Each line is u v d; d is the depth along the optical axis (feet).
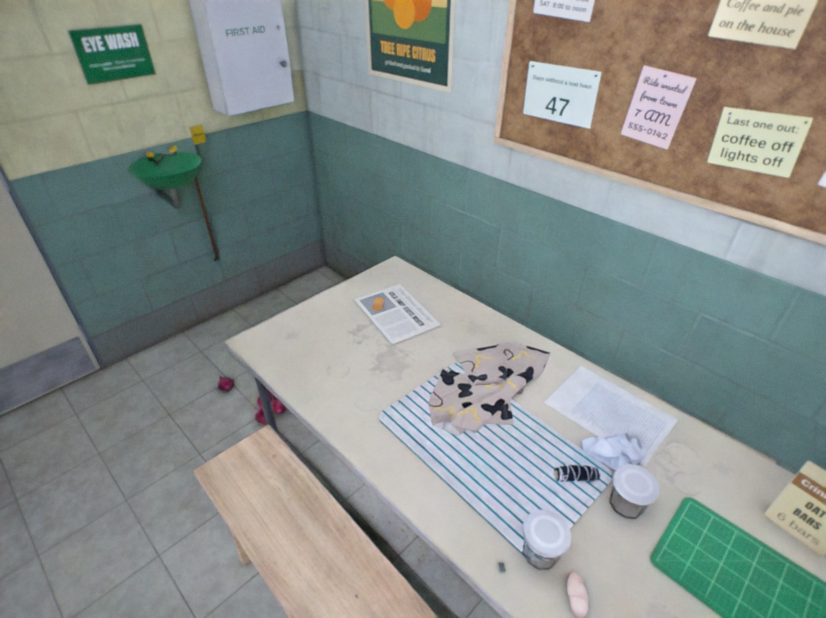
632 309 5.874
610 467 4.005
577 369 4.904
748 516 3.680
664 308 5.577
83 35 6.105
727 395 5.485
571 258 6.181
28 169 6.308
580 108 5.230
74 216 6.915
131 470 6.668
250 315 9.396
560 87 5.287
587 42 4.899
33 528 6.007
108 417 7.388
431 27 6.188
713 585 3.272
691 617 3.127
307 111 8.857
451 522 3.613
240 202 8.687
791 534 3.573
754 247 4.662
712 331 5.296
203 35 6.877
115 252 7.527
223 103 7.317
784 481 3.922
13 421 7.306
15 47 5.720
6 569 5.619
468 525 3.596
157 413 7.461
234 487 4.882
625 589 3.257
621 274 5.779
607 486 3.866
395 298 5.793
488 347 5.141
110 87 6.558
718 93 4.305
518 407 4.486
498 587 3.257
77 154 6.620
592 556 3.427
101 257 7.412
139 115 6.950
